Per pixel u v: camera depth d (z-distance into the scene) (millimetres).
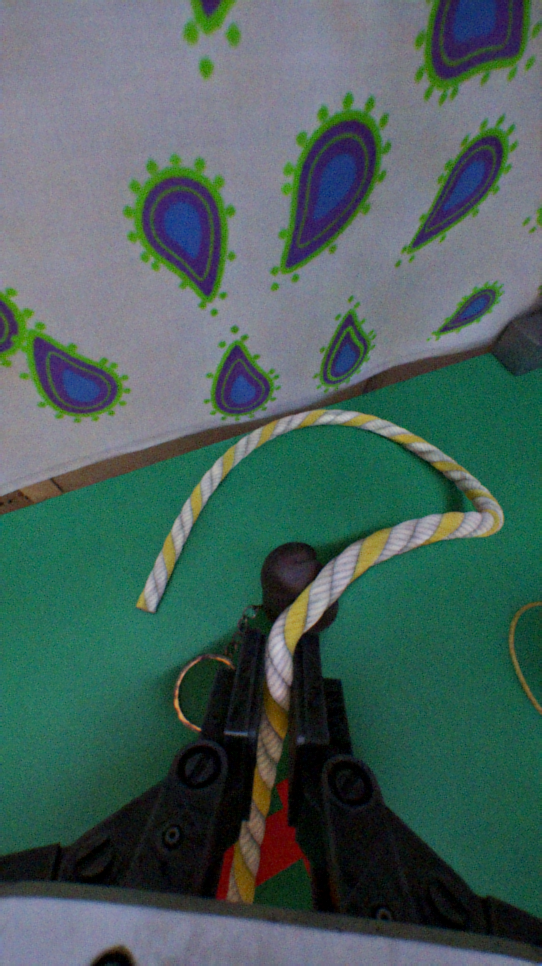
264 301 166
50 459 198
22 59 89
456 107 137
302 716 91
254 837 125
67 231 120
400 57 114
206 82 103
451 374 259
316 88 111
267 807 125
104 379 171
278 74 106
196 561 189
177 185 120
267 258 150
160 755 150
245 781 90
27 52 88
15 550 189
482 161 161
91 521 198
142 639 171
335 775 81
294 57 104
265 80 106
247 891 124
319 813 77
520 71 138
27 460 192
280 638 113
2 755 148
